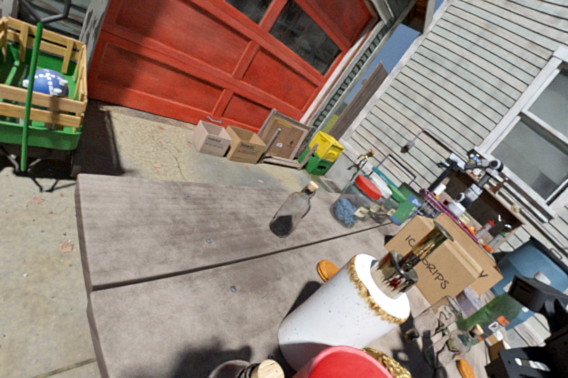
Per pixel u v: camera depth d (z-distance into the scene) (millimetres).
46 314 646
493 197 2335
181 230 277
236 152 2267
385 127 3261
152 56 1755
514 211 2135
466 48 2586
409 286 180
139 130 1783
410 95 3048
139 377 145
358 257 212
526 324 2039
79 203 221
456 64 2679
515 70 2246
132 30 1552
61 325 653
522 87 2205
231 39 2038
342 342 191
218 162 2140
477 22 2486
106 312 165
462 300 624
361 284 183
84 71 1037
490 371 175
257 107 2768
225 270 270
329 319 196
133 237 230
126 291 187
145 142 1715
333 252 445
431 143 2867
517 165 2578
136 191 278
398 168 3129
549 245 1997
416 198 814
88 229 205
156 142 1801
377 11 2521
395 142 3169
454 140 2691
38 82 883
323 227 501
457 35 2657
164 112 2148
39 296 668
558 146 2055
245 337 220
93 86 1636
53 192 976
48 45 1158
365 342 189
